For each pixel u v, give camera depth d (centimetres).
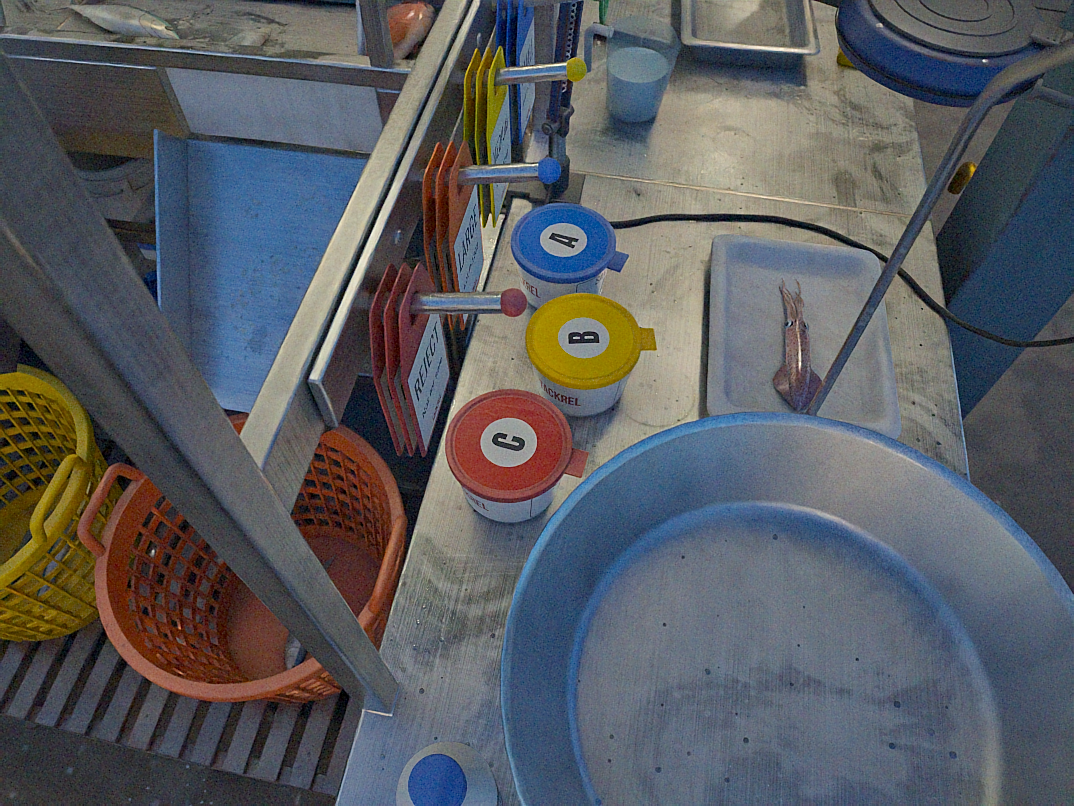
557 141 92.7
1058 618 40.7
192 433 26.7
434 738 63.5
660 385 83.2
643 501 47.6
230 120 102.5
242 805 138.1
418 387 45.2
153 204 147.9
